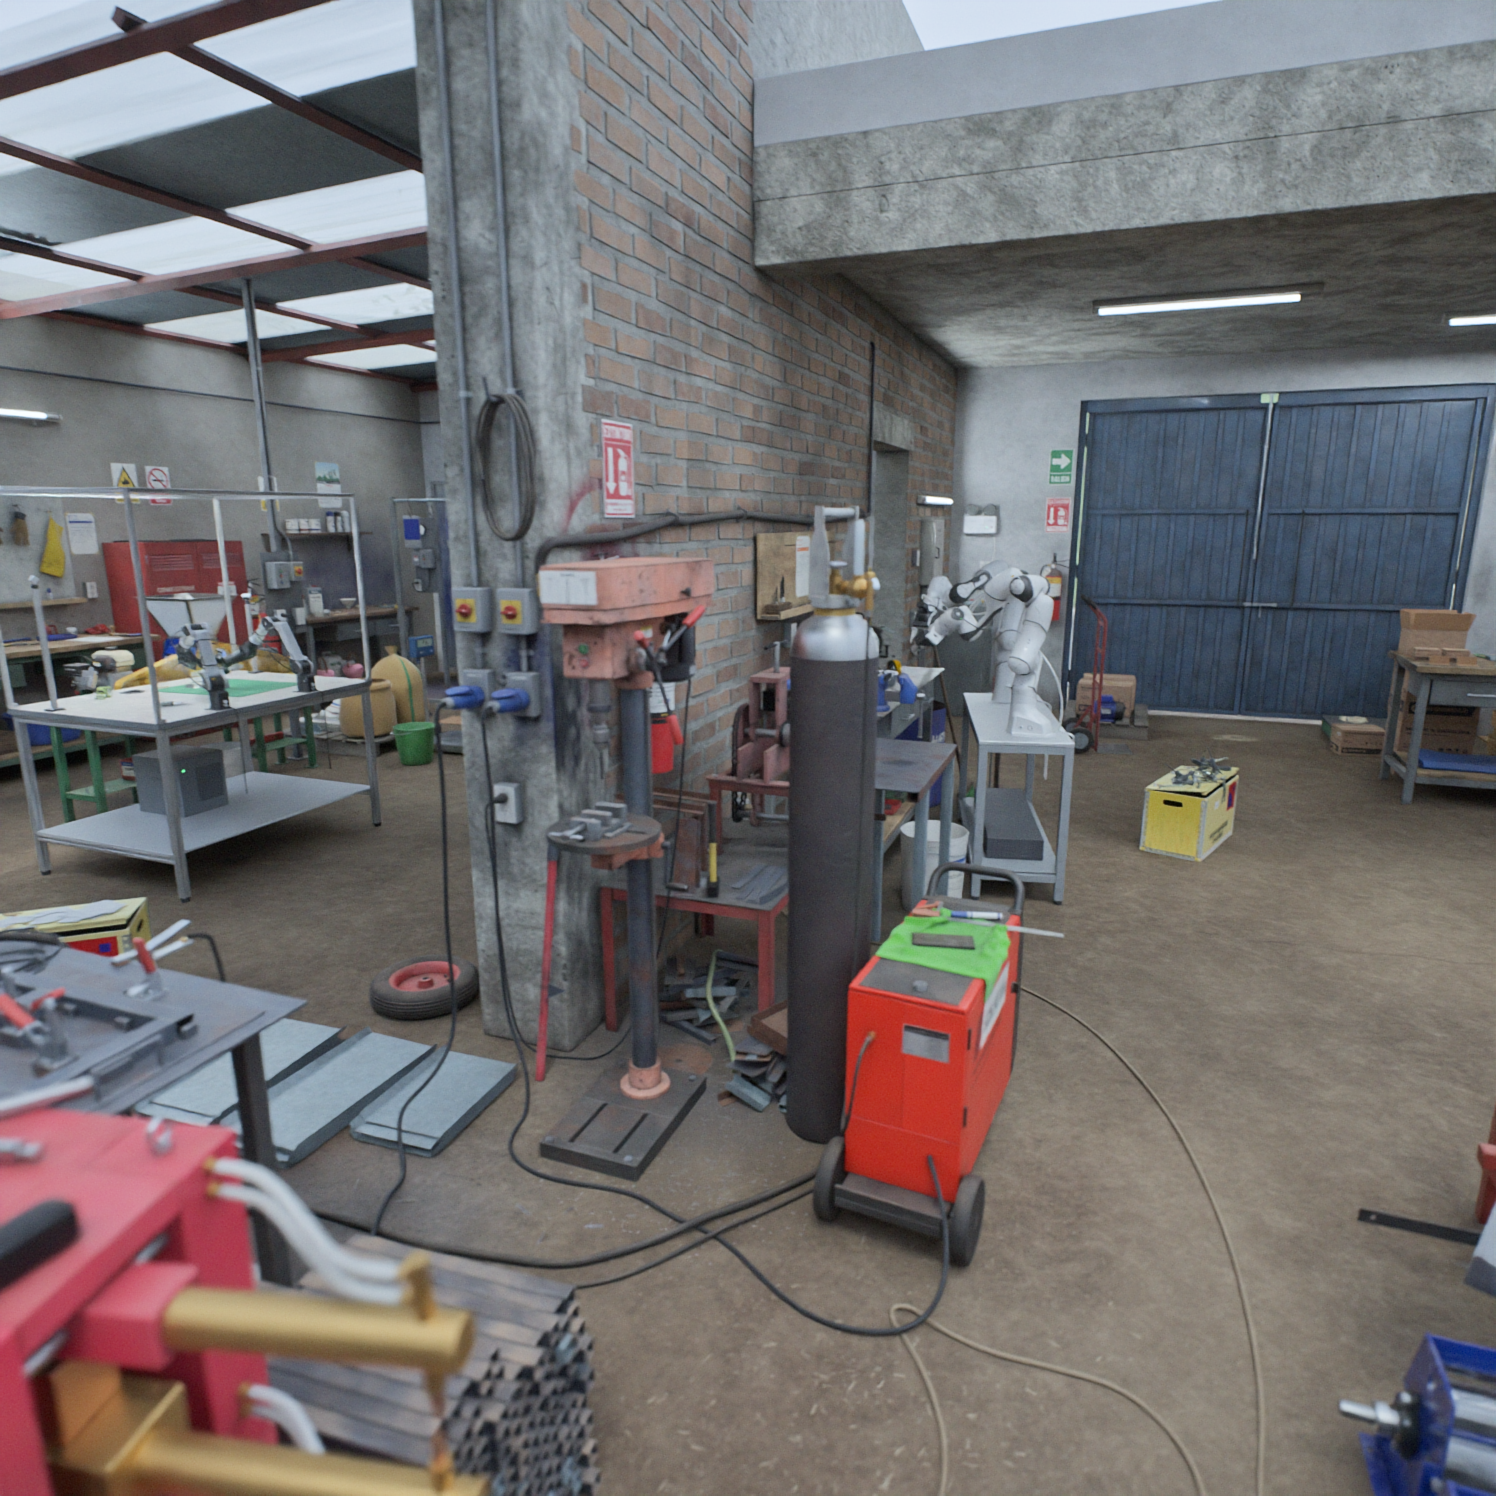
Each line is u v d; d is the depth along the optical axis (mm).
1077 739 7348
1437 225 4468
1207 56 3439
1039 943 4084
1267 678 8496
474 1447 1415
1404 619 6271
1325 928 4226
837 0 4899
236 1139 2763
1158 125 3534
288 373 9131
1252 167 3461
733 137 3858
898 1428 1908
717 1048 3280
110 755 7402
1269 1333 2128
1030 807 5479
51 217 5231
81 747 6965
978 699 5371
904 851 4380
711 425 3885
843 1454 1855
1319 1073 3123
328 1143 2785
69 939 3362
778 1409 1949
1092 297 5905
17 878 4858
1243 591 8419
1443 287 5672
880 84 3832
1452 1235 1855
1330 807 5992
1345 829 5568
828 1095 2730
